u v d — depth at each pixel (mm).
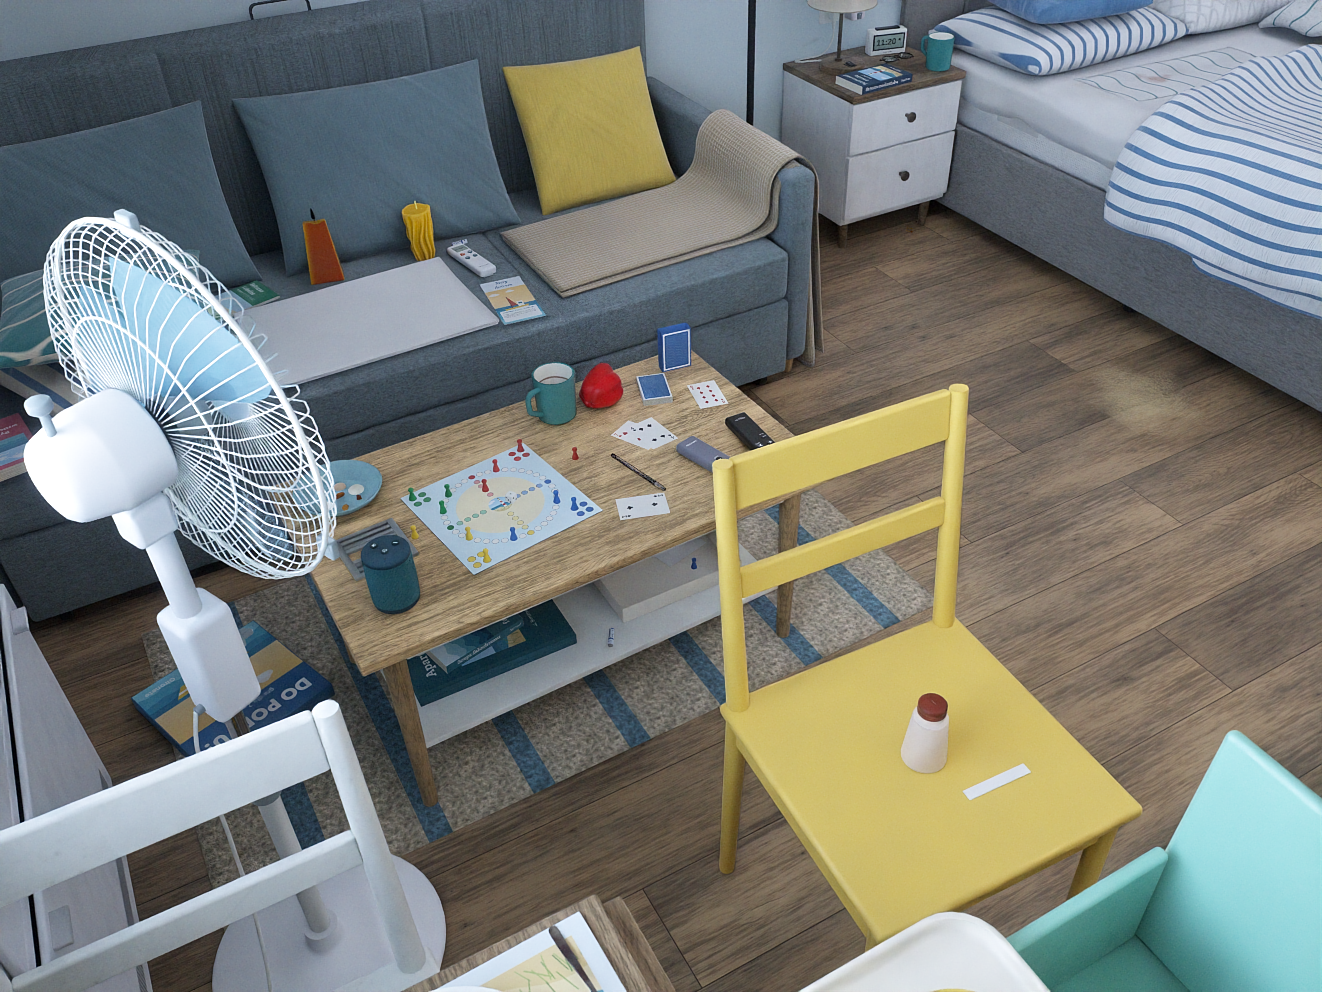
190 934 1126
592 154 2962
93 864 1037
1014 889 1852
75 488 1069
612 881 1883
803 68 3507
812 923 1815
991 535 2544
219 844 1956
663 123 3191
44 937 1182
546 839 1951
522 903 1856
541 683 2036
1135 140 2954
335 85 2739
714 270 2720
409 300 2596
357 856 1187
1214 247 2825
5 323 2174
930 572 2454
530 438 2126
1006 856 1391
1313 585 2392
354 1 2841
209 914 1126
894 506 2634
